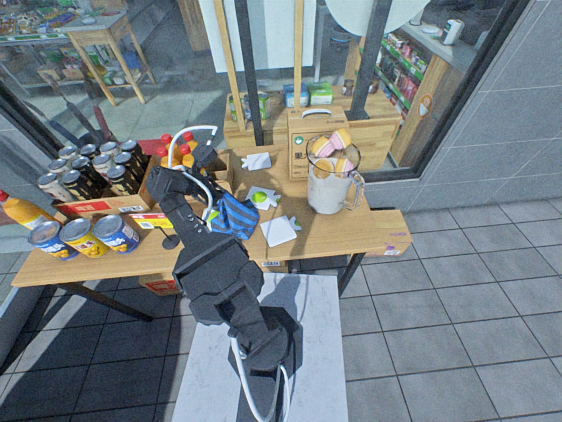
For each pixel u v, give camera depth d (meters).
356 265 0.911
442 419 1.023
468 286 1.375
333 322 0.664
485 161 1.354
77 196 0.766
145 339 1.258
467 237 1.579
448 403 1.055
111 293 1.421
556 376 1.102
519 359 1.148
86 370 1.179
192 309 0.267
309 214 0.821
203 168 0.810
